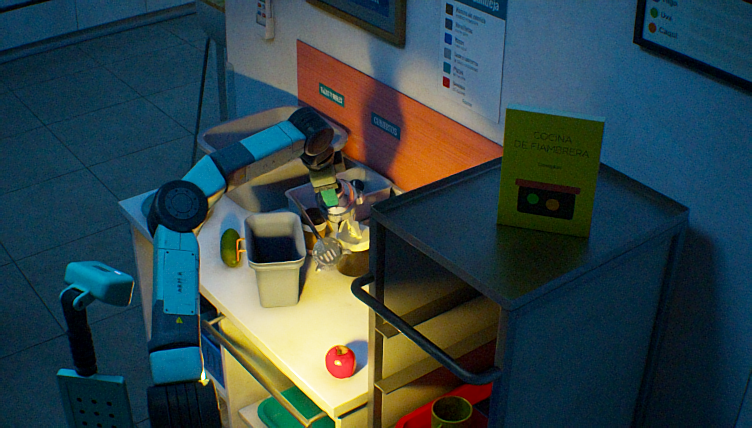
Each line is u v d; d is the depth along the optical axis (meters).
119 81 5.618
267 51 2.953
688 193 1.816
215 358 2.564
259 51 2.993
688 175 1.803
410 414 2.021
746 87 1.608
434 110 2.377
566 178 1.643
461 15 2.187
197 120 4.522
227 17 3.095
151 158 4.783
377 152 2.628
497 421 1.626
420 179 2.507
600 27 1.868
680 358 1.958
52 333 3.565
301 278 2.336
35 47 6.010
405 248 1.817
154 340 1.594
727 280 1.797
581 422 1.857
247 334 2.177
